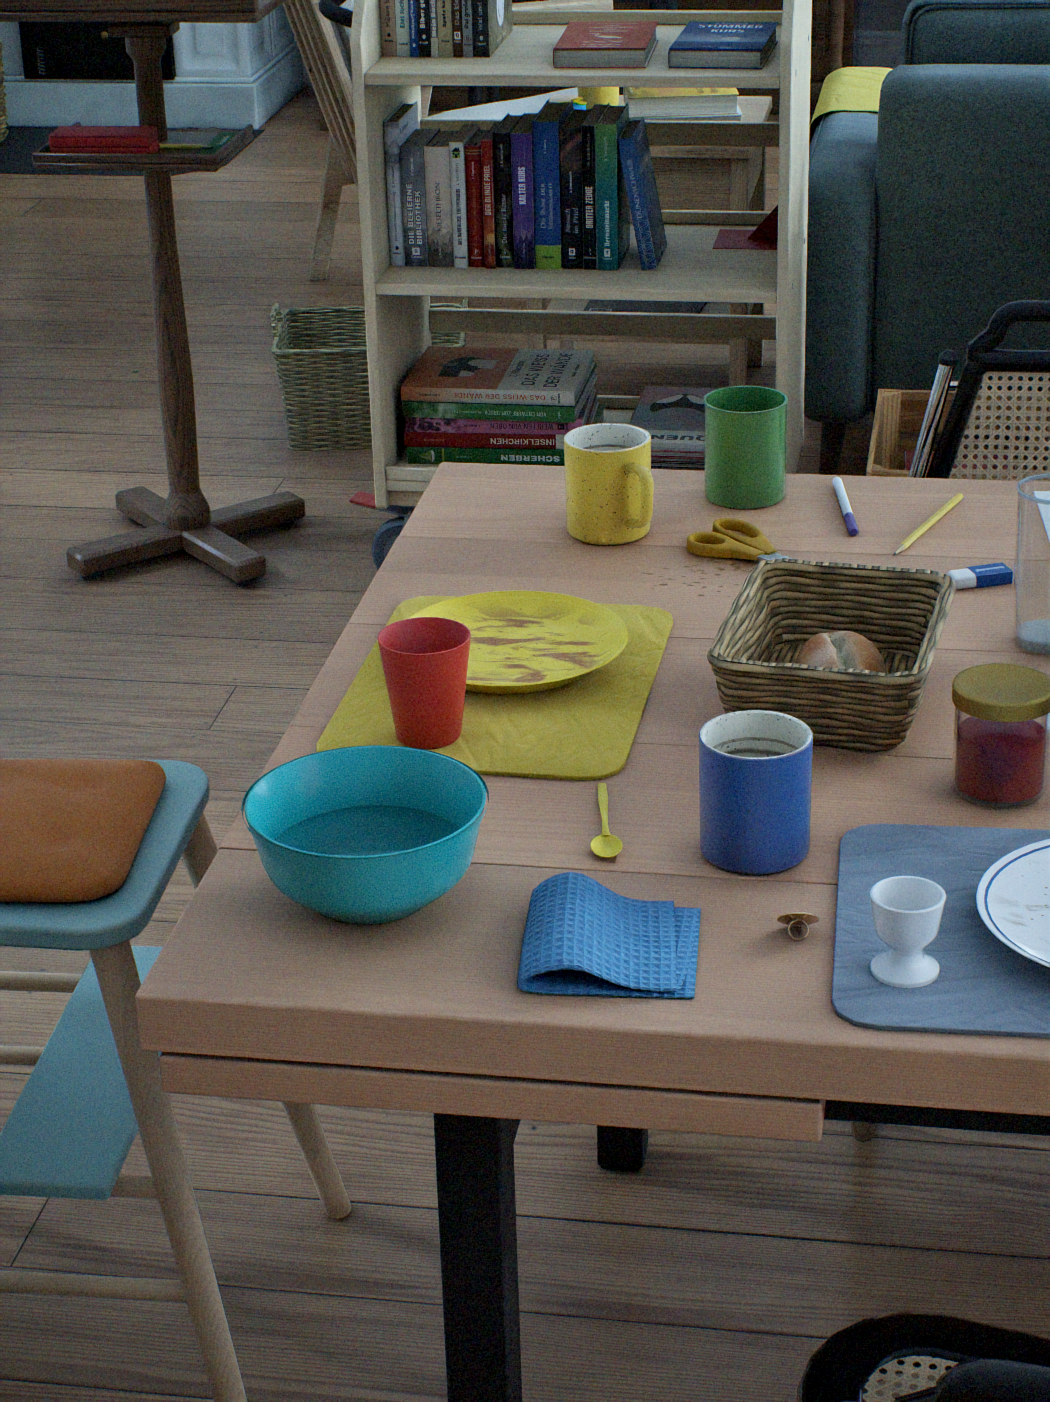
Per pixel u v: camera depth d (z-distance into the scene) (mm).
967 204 4315
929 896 1737
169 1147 2290
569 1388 2510
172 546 4458
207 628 4202
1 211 6669
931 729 2086
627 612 2307
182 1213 2305
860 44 7616
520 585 2380
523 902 1852
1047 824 1935
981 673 1968
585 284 4019
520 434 4215
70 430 5104
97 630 4208
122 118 7472
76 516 4677
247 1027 1749
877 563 2403
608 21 4073
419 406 4213
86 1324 2619
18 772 2431
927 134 4281
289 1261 2702
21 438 5070
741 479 2522
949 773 2015
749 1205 2766
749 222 4302
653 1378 2520
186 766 2492
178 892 3417
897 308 4415
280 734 3839
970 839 1909
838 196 4348
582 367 4272
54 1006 3169
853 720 2040
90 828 2326
